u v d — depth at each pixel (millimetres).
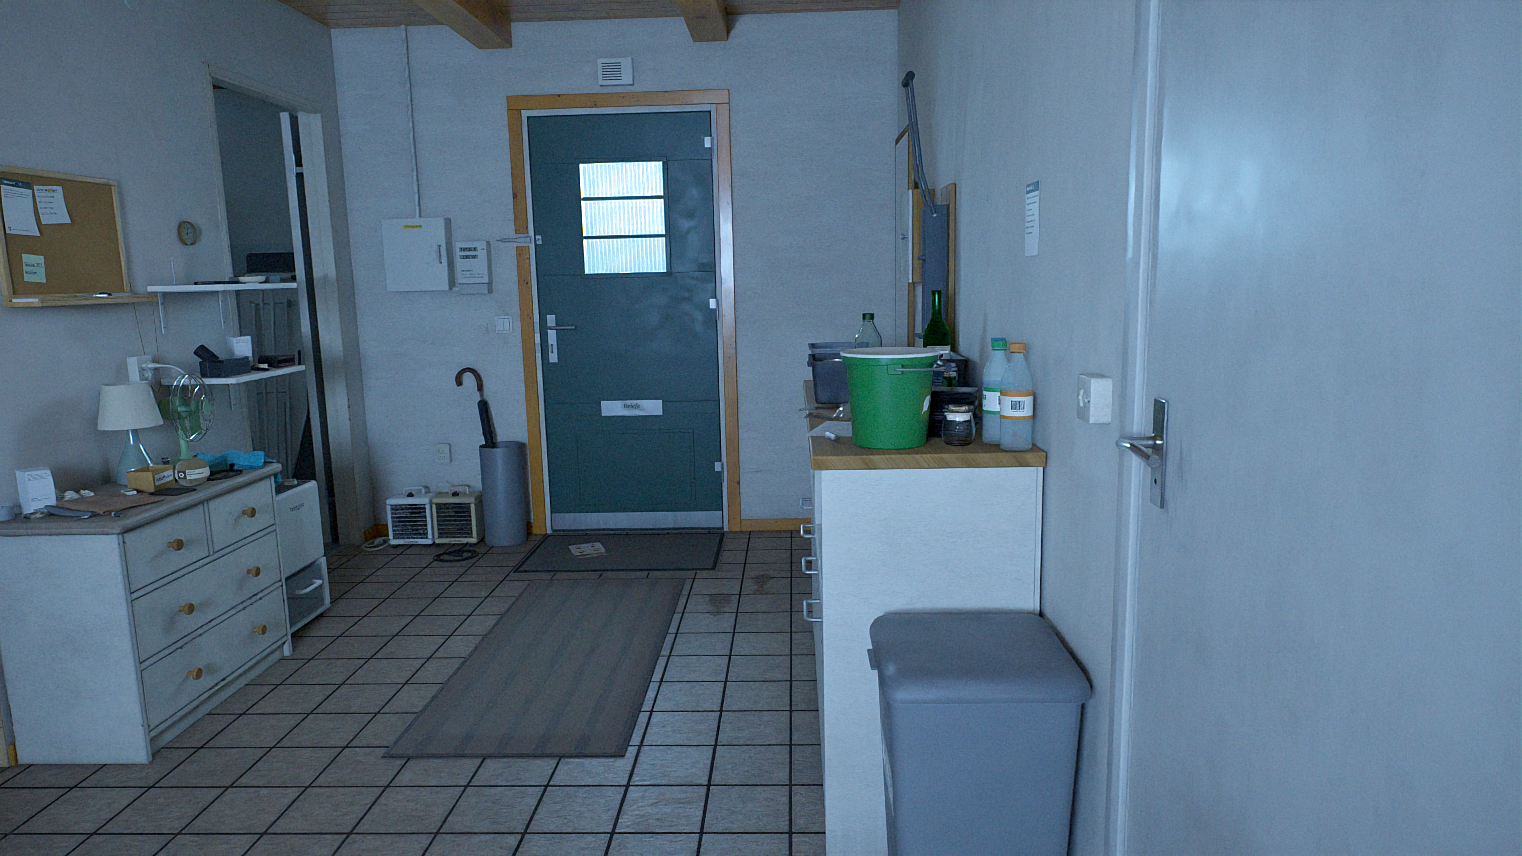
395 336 4641
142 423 2844
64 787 2441
